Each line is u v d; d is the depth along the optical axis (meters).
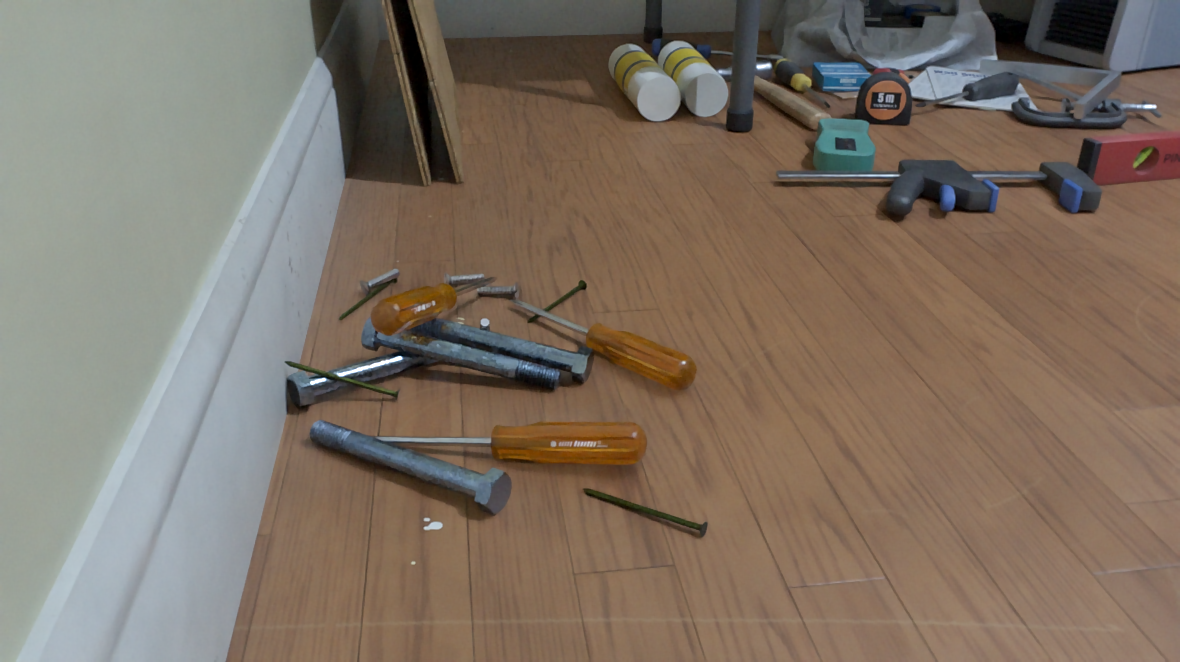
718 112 1.403
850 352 0.769
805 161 1.201
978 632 0.503
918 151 1.239
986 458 0.641
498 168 1.174
